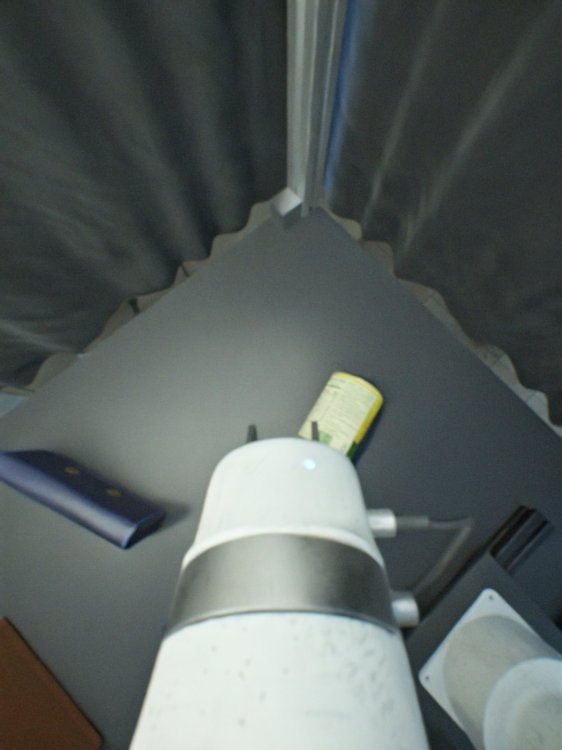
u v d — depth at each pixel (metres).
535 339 0.386
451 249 0.379
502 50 0.232
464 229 0.345
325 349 0.445
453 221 0.341
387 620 0.084
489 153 0.265
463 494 0.401
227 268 0.474
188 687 0.067
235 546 0.090
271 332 0.451
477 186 0.295
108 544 0.390
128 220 0.334
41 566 0.384
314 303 0.461
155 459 0.412
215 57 0.276
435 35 0.245
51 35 0.208
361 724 0.061
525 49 0.212
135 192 0.333
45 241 0.316
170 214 0.382
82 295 0.391
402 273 0.454
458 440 0.416
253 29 0.293
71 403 0.429
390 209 0.415
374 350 0.444
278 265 0.475
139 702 0.353
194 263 0.668
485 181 0.288
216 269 0.474
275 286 0.467
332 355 0.443
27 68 0.201
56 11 0.202
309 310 0.458
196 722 0.062
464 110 0.278
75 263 0.359
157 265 0.414
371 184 0.414
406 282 1.362
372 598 0.085
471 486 0.403
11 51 0.190
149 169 0.320
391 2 0.251
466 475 0.406
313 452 0.136
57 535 0.392
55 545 0.390
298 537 0.090
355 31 0.293
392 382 0.434
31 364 0.424
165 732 0.064
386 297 0.462
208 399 0.430
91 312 0.418
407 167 0.351
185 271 0.684
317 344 0.447
